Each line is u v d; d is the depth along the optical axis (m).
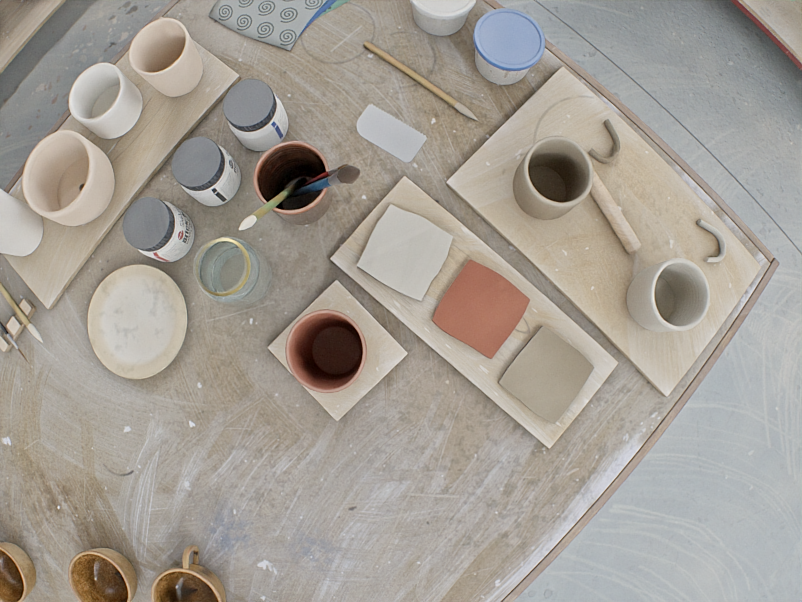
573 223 0.763
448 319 0.744
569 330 0.752
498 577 0.737
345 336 0.744
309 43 0.796
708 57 1.748
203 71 0.781
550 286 0.769
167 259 0.744
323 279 0.769
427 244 0.752
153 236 0.683
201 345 0.762
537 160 0.745
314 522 0.743
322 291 0.768
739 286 0.757
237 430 0.753
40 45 1.754
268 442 0.752
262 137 0.732
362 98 0.789
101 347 0.747
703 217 0.765
